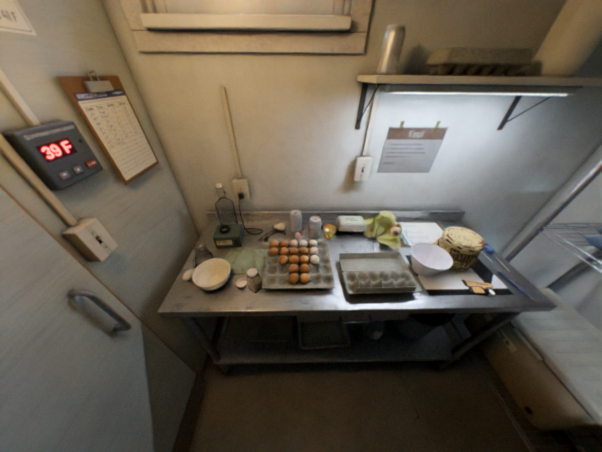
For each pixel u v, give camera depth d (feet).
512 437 3.603
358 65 2.512
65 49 1.783
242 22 2.112
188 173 3.384
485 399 4.031
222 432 3.642
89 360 1.808
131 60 2.441
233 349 3.976
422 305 2.487
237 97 2.707
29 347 1.398
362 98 2.722
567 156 3.304
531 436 3.613
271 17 2.093
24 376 1.370
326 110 2.824
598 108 2.857
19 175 1.482
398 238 3.289
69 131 1.721
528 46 2.419
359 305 2.484
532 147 3.201
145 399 2.476
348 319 2.863
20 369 1.350
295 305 2.479
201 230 4.188
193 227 4.030
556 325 3.110
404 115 2.880
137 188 2.603
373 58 2.471
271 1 2.226
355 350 3.974
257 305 2.476
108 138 2.135
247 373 4.367
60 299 1.588
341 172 3.421
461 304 2.500
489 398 4.043
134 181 2.555
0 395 1.256
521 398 3.159
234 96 2.699
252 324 4.371
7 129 1.419
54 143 1.611
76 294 1.644
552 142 3.155
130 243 2.487
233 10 2.265
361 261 3.038
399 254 3.034
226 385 4.196
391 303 2.507
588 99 2.784
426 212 3.826
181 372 3.260
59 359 1.577
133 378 2.297
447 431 3.665
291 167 3.349
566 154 3.282
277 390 4.135
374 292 2.510
